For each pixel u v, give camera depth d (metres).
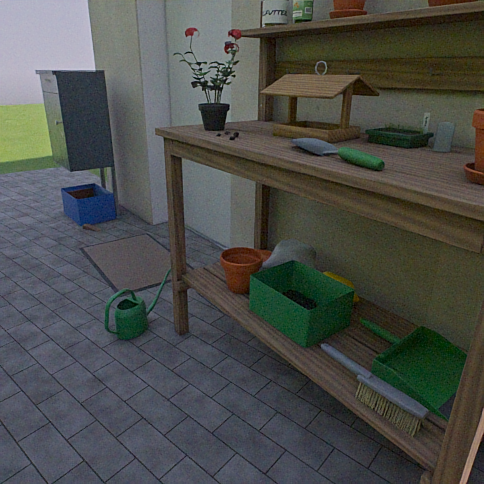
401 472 1.093
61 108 2.477
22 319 1.756
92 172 4.358
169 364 1.492
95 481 1.064
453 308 1.183
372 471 1.096
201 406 1.305
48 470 1.093
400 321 1.276
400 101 1.172
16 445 1.165
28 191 3.622
